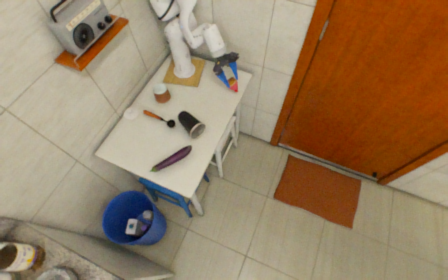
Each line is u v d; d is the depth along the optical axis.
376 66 1.067
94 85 1.023
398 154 1.491
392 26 0.905
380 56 1.021
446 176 1.478
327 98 1.348
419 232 1.673
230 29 1.224
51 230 1.008
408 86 1.083
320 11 0.956
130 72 1.215
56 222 1.088
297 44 1.139
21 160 0.828
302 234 1.676
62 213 1.105
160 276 1.231
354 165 1.792
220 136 1.201
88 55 0.820
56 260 0.817
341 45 1.053
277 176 1.884
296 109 1.535
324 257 1.603
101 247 1.197
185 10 1.019
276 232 1.684
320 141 1.716
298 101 1.466
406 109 1.190
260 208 1.766
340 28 0.993
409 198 1.790
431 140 1.289
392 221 1.712
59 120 0.919
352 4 0.899
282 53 1.218
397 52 0.978
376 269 1.564
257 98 1.604
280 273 1.559
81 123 1.028
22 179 0.856
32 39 0.726
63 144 0.976
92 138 1.123
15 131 0.775
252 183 1.859
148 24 1.211
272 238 1.665
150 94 1.332
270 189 1.834
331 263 1.585
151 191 1.579
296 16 1.027
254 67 1.379
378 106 1.247
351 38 1.009
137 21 1.129
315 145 1.784
